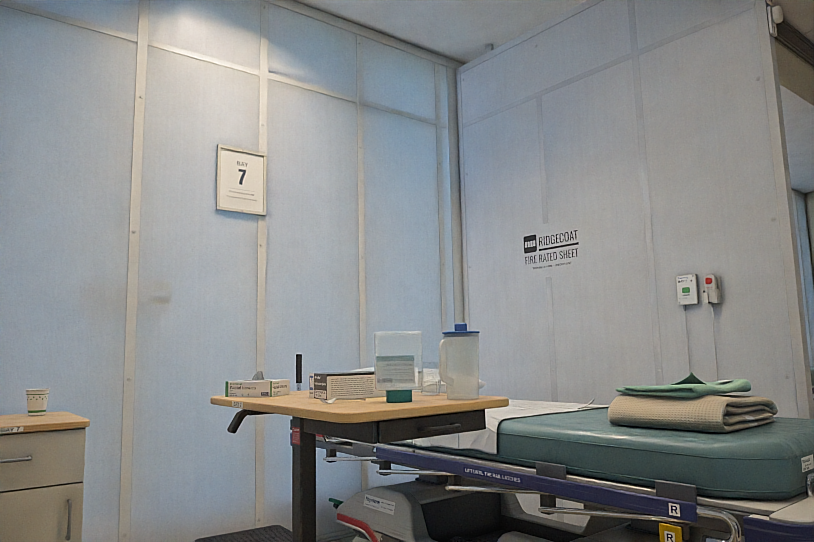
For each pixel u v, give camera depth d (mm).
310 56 3271
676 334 2700
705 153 2652
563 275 3194
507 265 3503
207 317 2763
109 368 2485
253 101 3030
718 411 1547
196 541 2432
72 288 2435
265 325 2932
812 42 4915
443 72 3885
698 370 2613
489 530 2561
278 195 3056
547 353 3241
